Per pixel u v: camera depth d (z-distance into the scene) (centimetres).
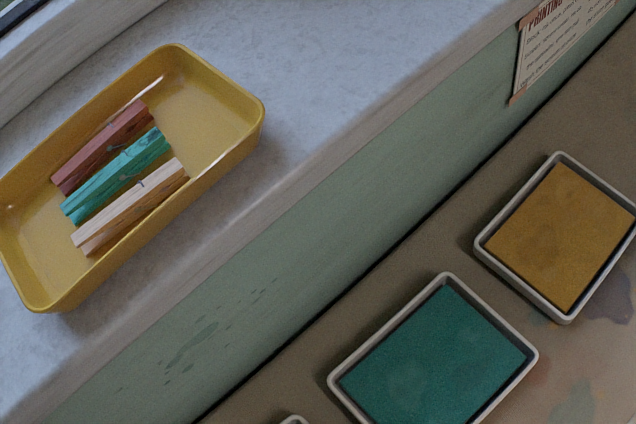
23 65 35.3
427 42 33.9
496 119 54.1
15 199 31.9
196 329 39.3
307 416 46.7
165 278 28.4
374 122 32.7
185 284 29.6
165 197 30.3
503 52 46.0
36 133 36.0
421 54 33.4
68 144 32.9
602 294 47.4
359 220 46.5
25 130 36.4
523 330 47.2
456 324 47.3
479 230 53.0
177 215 29.3
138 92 34.6
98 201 30.7
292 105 32.8
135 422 41.6
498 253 50.0
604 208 50.3
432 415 43.6
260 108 29.8
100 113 33.5
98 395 35.6
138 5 39.2
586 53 62.8
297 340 50.6
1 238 29.4
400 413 44.2
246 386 49.0
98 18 37.4
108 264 27.1
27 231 31.0
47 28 34.9
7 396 26.0
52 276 29.0
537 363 45.4
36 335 27.7
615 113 57.4
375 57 33.8
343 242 47.0
